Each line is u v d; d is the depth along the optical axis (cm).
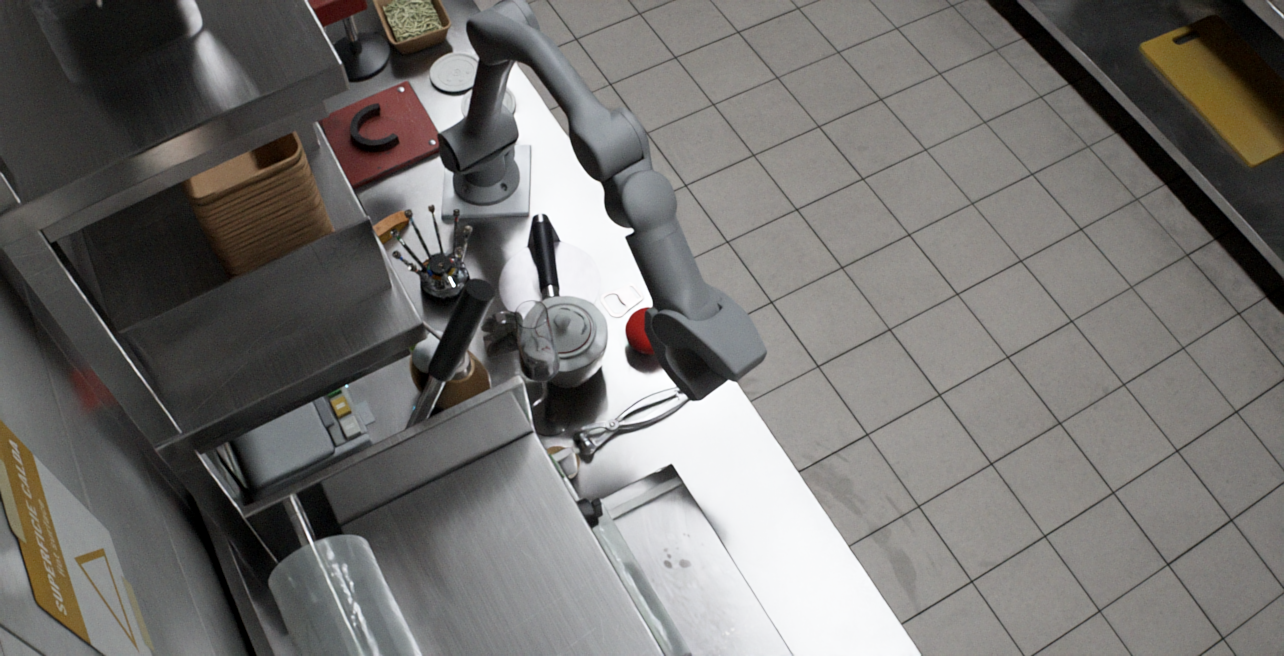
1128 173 303.7
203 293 103.7
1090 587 246.7
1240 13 304.6
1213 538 251.2
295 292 109.9
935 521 255.7
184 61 85.4
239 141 86.4
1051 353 276.4
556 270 173.1
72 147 81.5
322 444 151.2
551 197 189.0
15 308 90.8
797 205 299.8
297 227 108.8
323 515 118.2
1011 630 242.6
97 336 93.5
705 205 300.3
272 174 102.5
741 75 322.8
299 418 153.2
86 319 91.4
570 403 170.2
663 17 335.0
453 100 200.1
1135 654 238.6
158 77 84.7
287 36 86.3
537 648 114.4
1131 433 265.1
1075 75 321.8
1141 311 281.8
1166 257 289.8
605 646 114.4
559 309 165.6
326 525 120.0
